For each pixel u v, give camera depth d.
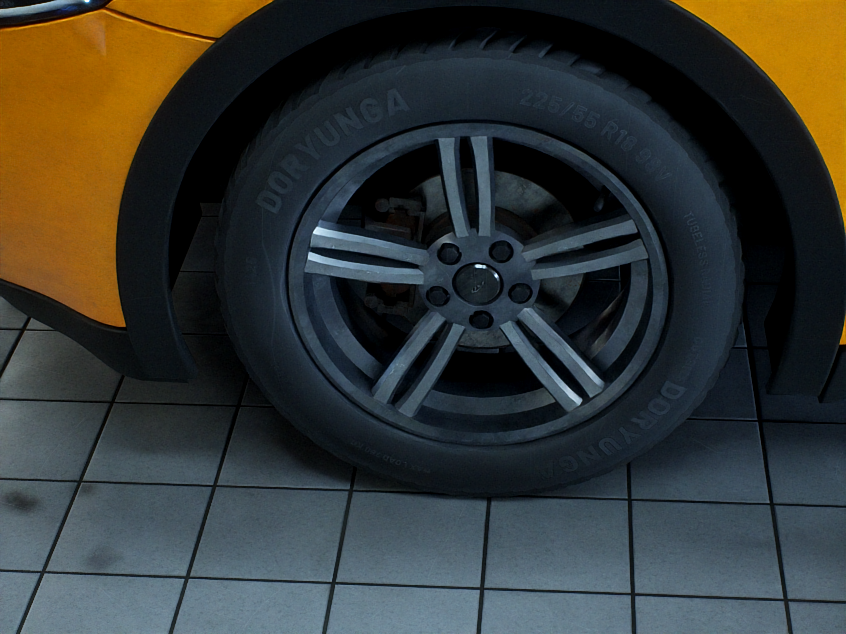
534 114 1.975
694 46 1.896
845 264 2.035
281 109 2.044
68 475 2.402
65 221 2.126
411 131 2.011
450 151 2.031
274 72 2.417
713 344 2.137
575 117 1.970
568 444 2.241
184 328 2.723
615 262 2.101
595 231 2.080
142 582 2.205
